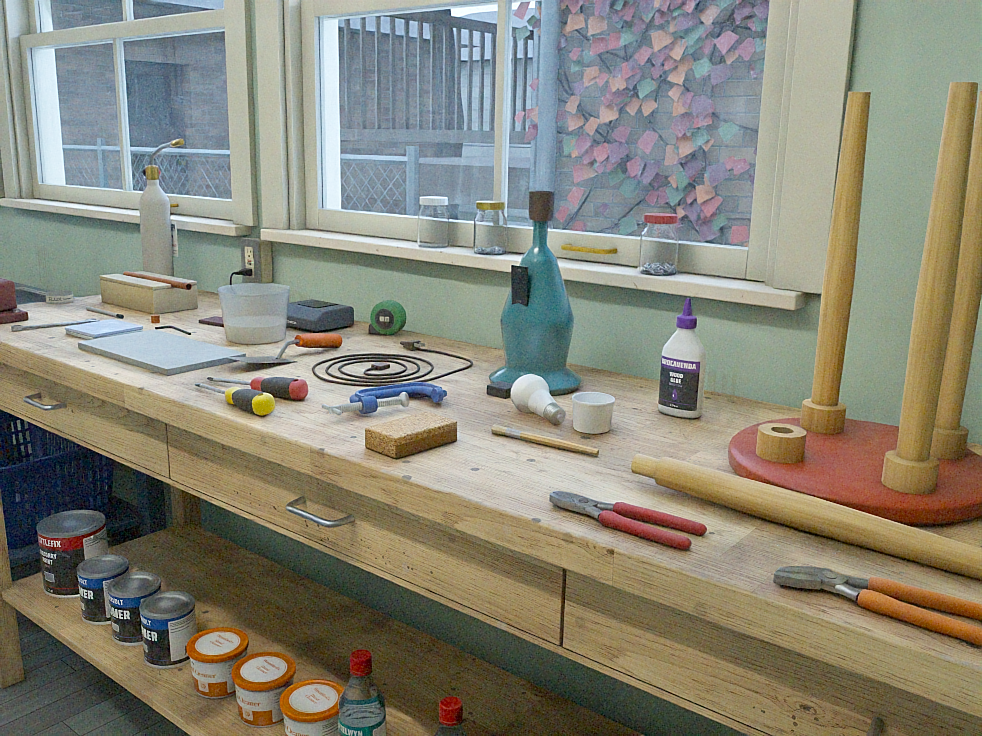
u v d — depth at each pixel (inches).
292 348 67.63
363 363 63.61
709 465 44.88
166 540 93.75
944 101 48.89
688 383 51.76
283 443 47.92
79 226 109.99
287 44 80.85
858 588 32.14
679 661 36.49
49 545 80.38
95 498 99.18
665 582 34.40
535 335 56.02
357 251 77.14
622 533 36.87
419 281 75.90
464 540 42.92
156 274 85.07
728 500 38.80
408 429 45.80
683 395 52.04
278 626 77.82
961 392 42.53
